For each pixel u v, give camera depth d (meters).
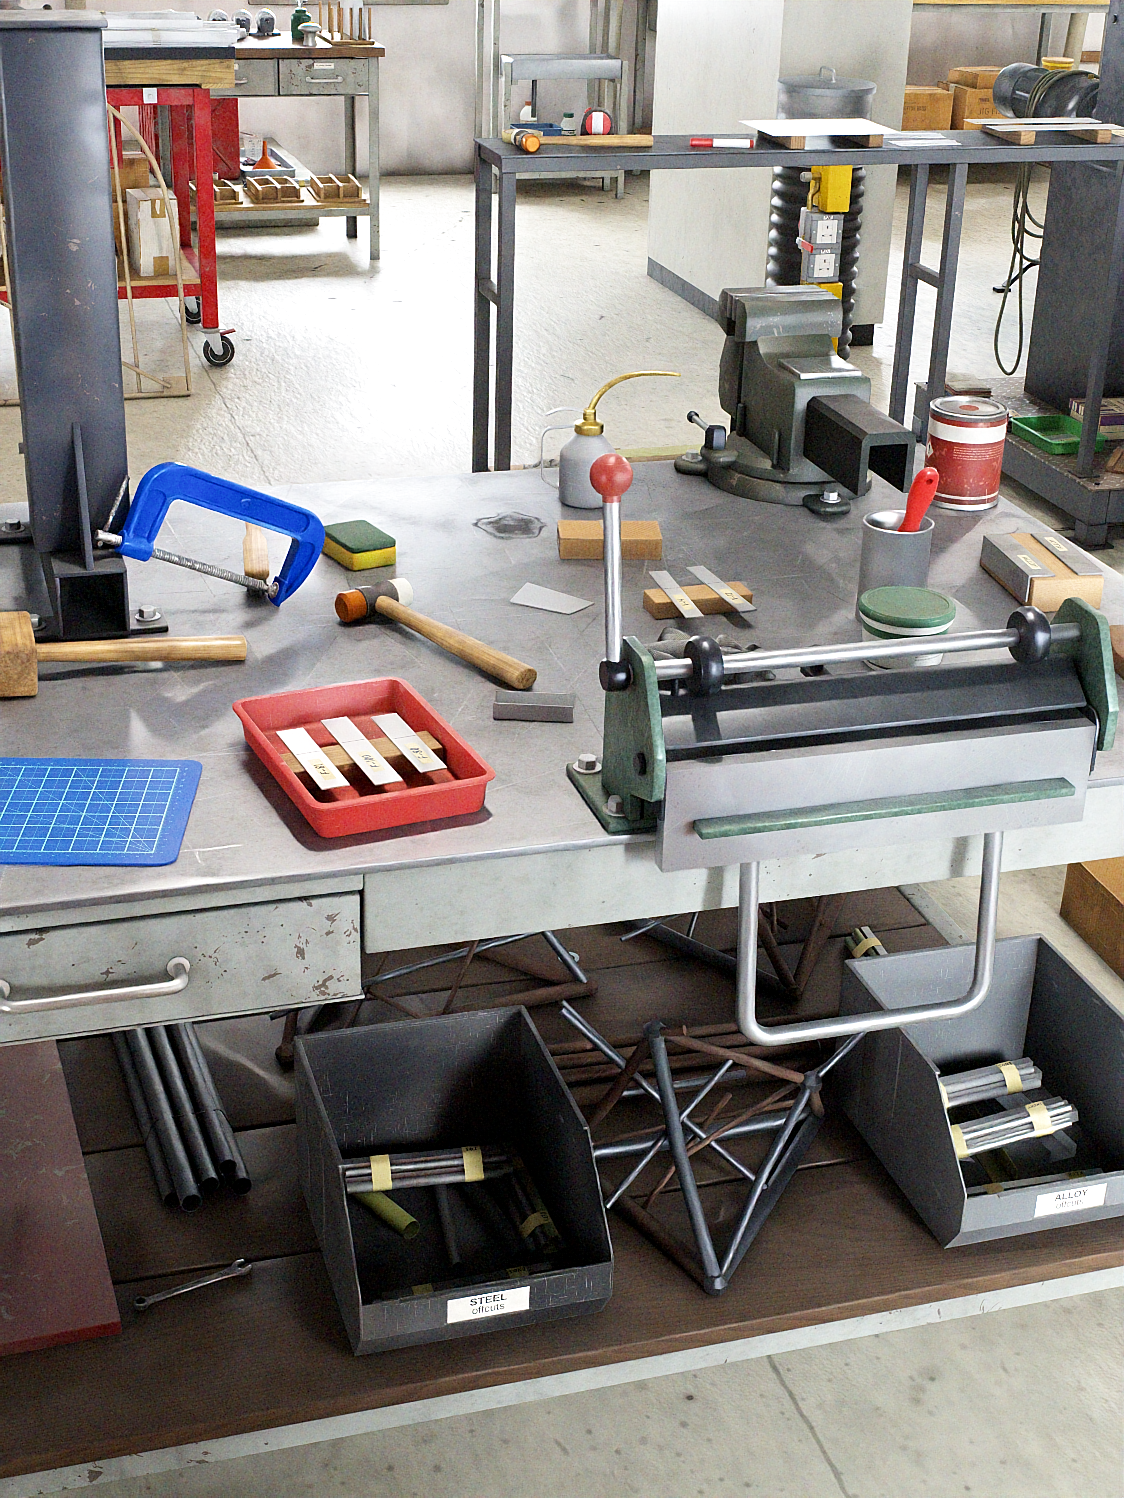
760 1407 2.511
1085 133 4.724
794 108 6.483
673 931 3.063
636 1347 2.293
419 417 6.257
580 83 9.972
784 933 3.111
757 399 2.955
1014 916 3.618
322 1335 2.286
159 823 1.985
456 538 2.749
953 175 4.610
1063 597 2.566
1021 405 5.989
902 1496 2.387
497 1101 2.580
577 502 2.869
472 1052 2.538
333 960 1.967
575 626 2.481
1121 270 5.675
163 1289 2.346
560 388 6.596
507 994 2.933
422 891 1.967
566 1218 2.432
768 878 2.079
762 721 1.979
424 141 9.867
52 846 1.937
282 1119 2.647
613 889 2.030
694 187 7.530
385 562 2.641
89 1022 1.917
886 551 2.458
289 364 6.759
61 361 2.311
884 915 3.169
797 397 2.834
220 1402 2.188
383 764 2.059
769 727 1.978
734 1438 2.463
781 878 2.084
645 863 2.028
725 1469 2.417
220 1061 2.761
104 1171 2.538
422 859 1.945
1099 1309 2.691
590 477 1.892
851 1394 2.536
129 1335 2.276
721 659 1.941
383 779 2.029
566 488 2.871
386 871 1.939
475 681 2.323
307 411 6.279
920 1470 2.425
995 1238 2.471
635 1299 2.356
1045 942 2.710
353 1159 2.484
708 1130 2.620
